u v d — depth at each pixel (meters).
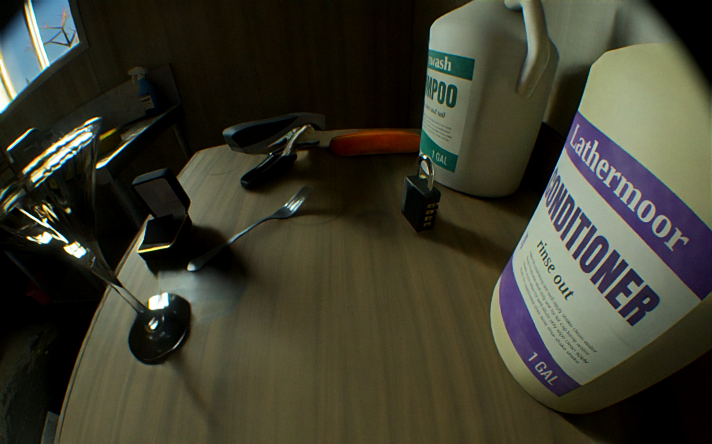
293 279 0.245
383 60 0.843
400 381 0.183
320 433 0.165
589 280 0.094
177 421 0.169
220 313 0.227
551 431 0.145
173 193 0.289
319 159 0.386
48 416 0.907
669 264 0.053
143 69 0.693
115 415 0.168
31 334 1.252
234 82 0.887
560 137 0.253
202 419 0.171
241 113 1.007
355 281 0.240
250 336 0.212
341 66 0.867
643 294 0.068
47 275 1.645
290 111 1.022
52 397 0.977
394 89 0.945
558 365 0.126
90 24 0.477
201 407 0.177
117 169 0.614
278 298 0.234
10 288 1.318
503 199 0.308
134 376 0.191
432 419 0.165
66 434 0.151
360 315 0.218
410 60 0.835
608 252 0.080
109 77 0.721
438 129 0.277
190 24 0.643
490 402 0.166
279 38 0.756
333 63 0.856
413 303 0.222
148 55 0.702
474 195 0.308
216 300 0.236
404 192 0.268
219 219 0.312
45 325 1.299
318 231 0.283
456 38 0.182
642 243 0.063
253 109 0.999
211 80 0.862
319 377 0.189
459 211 0.293
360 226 0.284
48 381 1.036
